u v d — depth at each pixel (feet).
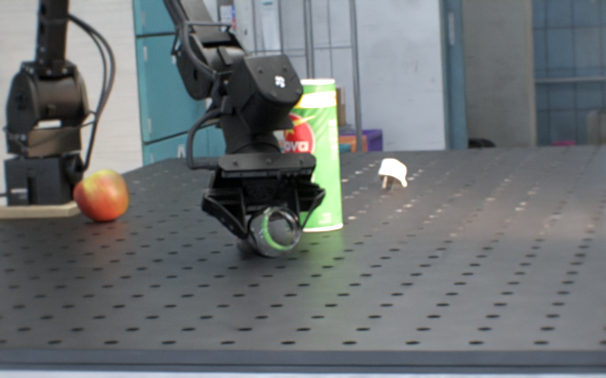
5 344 4.400
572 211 6.402
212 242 6.106
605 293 4.652
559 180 7.462
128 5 13.043
